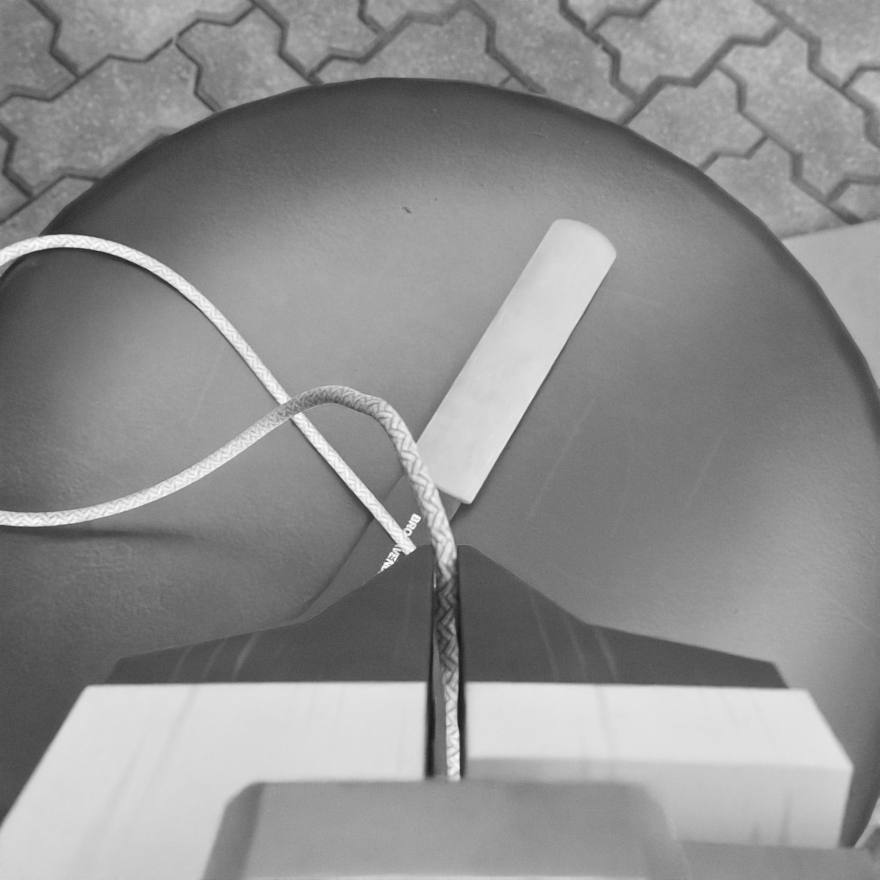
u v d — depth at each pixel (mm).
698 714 95
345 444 290
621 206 327
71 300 297
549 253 309
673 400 304
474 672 105
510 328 299
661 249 323
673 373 307
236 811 70
